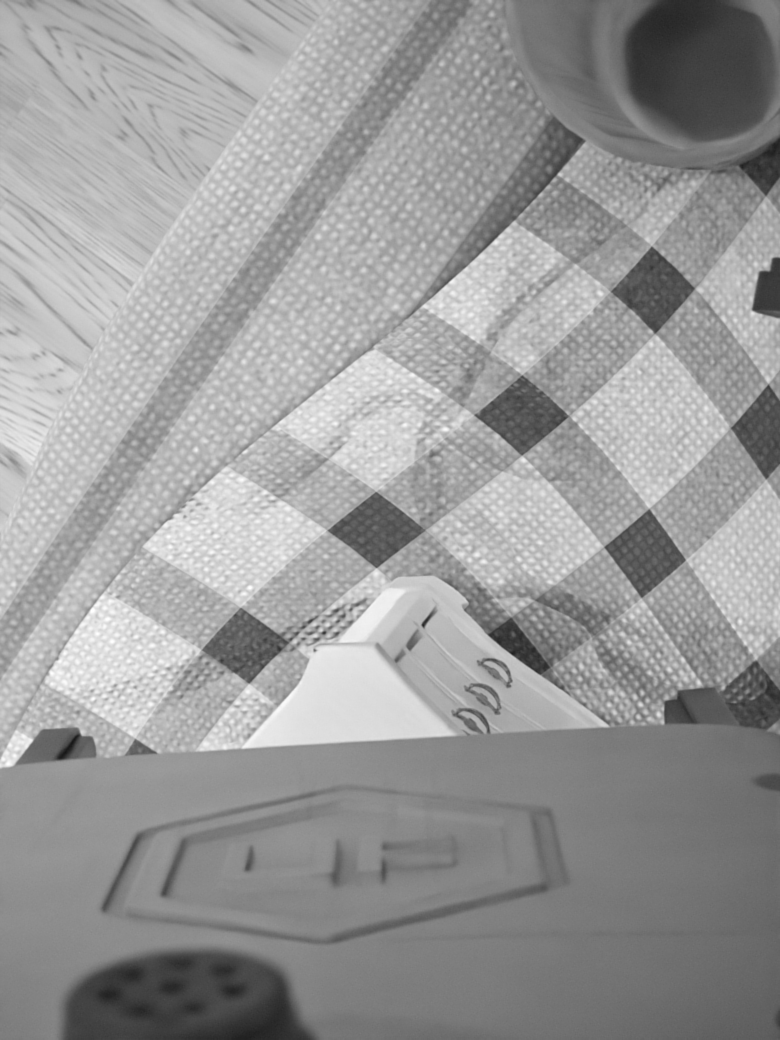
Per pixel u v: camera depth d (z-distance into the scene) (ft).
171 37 3.886
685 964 0.430
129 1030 0.199
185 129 3.912
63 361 4.022
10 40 3.931
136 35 3.895
